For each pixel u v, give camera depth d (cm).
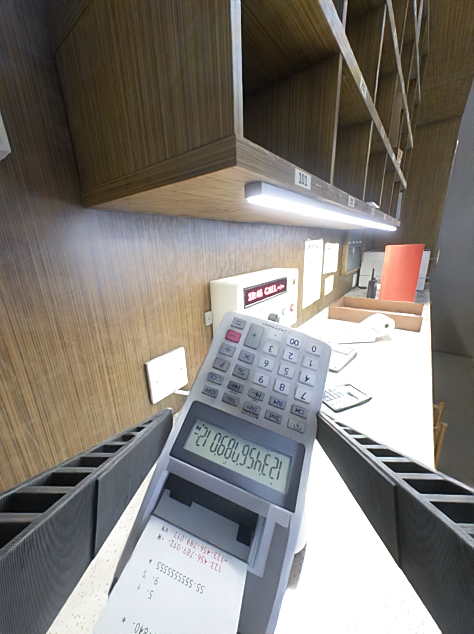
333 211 37.8
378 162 62.5
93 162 28.2
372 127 47.9
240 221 58.6
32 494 7.1
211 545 11.7
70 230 31.4
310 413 15.5
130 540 11.8
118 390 40.1
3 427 29.1
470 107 212.1
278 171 21.3
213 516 12.8
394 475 7.9
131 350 40.9
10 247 27.2
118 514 9.2
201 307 52.8
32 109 27.0
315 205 31.7
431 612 6.3
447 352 263.5
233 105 16.1
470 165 220.1
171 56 18.1
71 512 6.8
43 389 31.7
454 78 121.3
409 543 7.1
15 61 25.5
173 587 10.2
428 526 6.3
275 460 14.0
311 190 27.6
